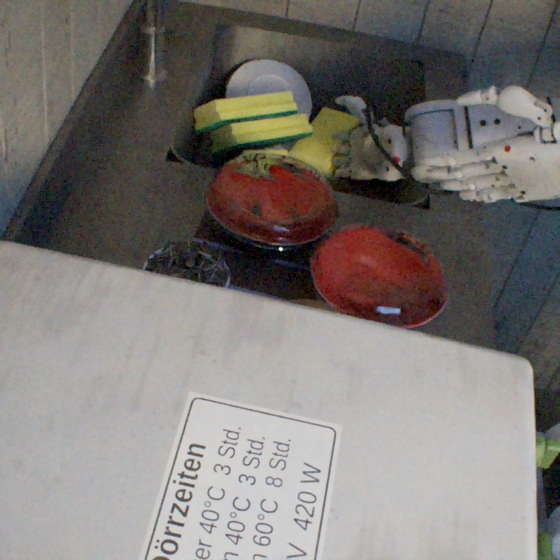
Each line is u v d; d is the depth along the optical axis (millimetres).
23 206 911
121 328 500
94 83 1087
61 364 477
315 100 1515
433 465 467
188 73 1295
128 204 1070
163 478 438
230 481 442
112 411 461
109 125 1178
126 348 491
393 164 1064
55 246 1004
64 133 1007
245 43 1446
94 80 1092
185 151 1296
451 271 1072
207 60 1371
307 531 429
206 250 953
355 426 477
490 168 785
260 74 1440
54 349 483
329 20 1464
